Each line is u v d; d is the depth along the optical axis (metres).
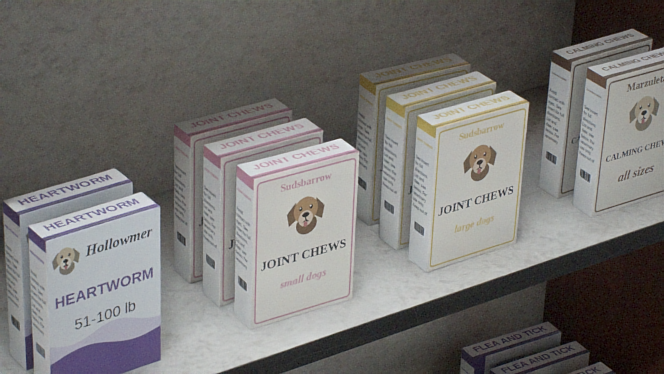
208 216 1.434
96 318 1.338
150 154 1.587
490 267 1.521
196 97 1.590
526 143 1.711
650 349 1.828
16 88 1.487
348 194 1.425
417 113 1.490
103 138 1.554
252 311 1.423
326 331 1.432
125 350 1.367
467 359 1.791
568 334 1.930
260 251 1.402
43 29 1.479
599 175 1.580
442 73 1.543
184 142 1.435
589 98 1.562
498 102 1.493
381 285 1.492
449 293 1.485
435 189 1.478
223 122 1.447
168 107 1.578
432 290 1.488
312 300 1.451
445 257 1.515
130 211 1.324
